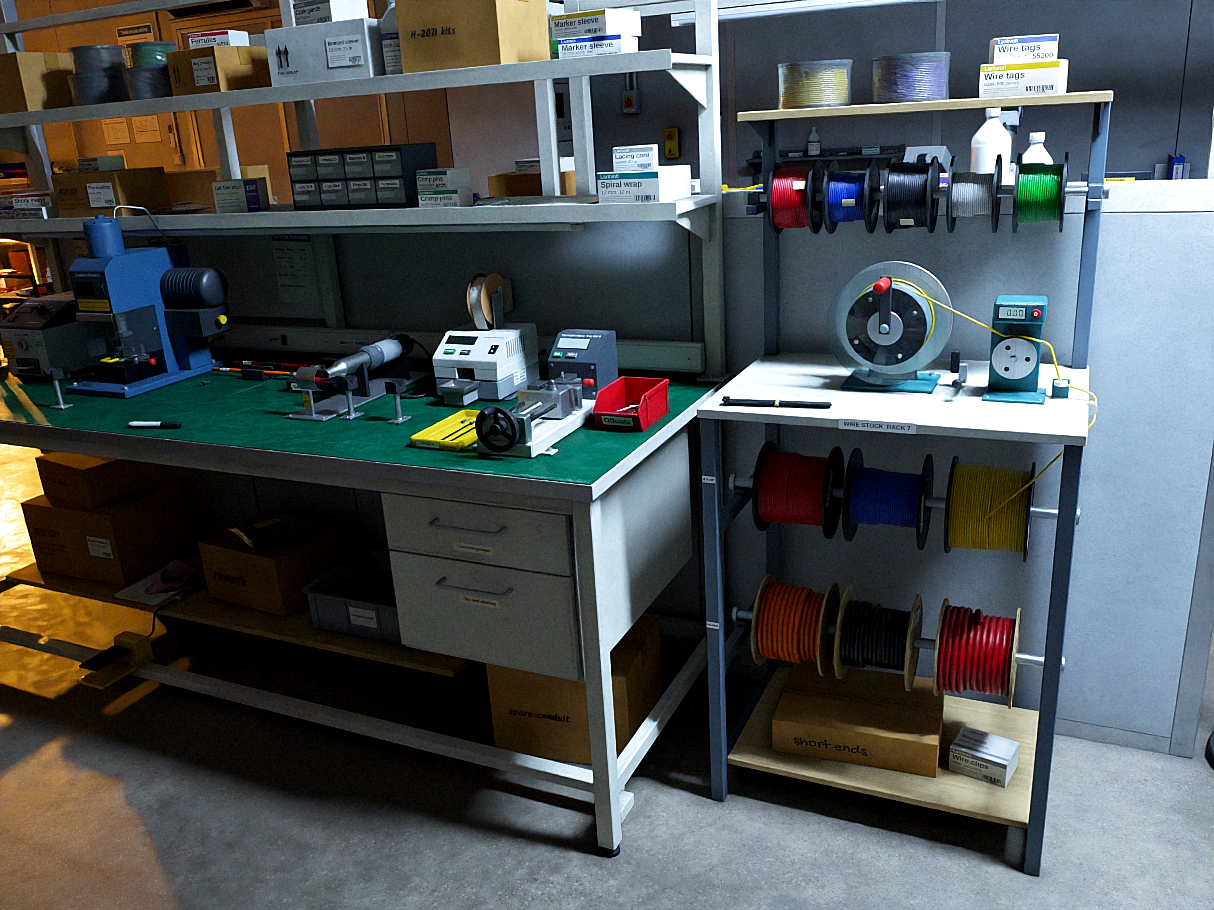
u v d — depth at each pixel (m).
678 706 2.633
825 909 1.936
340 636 2.720
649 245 2.467
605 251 2.523
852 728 2.182
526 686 2.398
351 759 2.498
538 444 1.971
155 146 8.786
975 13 5.772
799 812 2.208
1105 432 2.152
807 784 2.298
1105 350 2.101
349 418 2.297
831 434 2.419
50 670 3.017
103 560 3.118
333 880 2.095
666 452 2.344
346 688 2.820
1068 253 2.073
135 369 2.715
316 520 3.264
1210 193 1.932
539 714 2.411
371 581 2.998
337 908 2.018
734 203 2.343
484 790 2.351
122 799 2.398
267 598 2.866
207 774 2.474
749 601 2.663
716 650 2.135
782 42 6.279
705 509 2.039
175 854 2.200
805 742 2.224
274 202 6.300
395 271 2.818
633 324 2.553
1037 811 1.934
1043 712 1.866
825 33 6.154
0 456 5.198
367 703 2.739
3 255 10.128
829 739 2.198
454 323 2.788
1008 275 2.137
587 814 2.247
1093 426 2.158
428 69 2.258
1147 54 5.477
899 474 2.061
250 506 3.379
